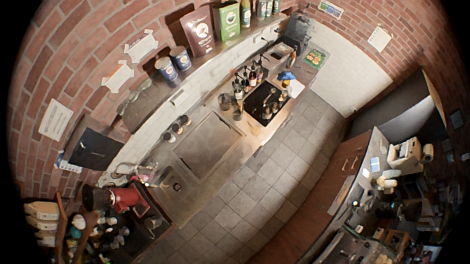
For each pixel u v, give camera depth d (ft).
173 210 3.024
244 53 4.128
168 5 1.438
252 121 3.903
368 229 2.456
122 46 1.343
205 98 4.076
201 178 3.384
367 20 2.648
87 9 0.501
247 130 3.811
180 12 1.698
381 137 3.566
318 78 6.755
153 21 1.475
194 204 3.114
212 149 3.658
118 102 1.865
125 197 2.477
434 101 1.196
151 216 2.915
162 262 4.297
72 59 0.724
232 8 1.928
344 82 5.601
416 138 2.129
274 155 6.470
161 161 3.504
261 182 6.037
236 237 5.104
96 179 2.052
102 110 1.629
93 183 1.989
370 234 2.362
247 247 4.899
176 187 3.740
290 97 4.138
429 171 2.452
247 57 4.443
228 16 2.030
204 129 3.914
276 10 2.812
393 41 2.313
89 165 1.470
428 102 1.387
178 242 4.886
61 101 0.808
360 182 3.088
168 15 1.582
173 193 3.620
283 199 5.721
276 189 5.903
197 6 1.829
